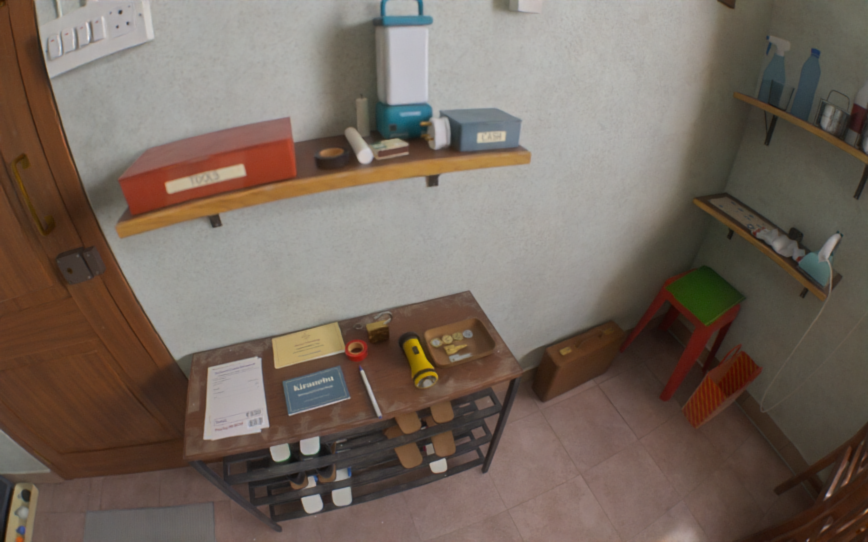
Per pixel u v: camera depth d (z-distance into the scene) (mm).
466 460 1207
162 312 708
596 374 1453
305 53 531
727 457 1093
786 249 837
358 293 885
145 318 698
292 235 730
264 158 450
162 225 425
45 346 611
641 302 1484
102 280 606
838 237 690
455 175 784
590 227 1048
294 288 809
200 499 1005
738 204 1130
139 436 915
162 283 670
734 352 1306
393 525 1015
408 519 1033
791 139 880
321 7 492
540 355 1396
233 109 541
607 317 1431
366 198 743
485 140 560
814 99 738
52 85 362
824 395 856
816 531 403
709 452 1128
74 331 632
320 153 509
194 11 416
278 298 809
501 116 572
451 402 932
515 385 811
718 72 849
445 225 856
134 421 870
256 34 481
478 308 944
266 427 657
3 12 235
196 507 970
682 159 1024
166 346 766
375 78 601
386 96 559
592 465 1161
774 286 1079
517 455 1217
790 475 947
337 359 806
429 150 565
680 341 1628
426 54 529
